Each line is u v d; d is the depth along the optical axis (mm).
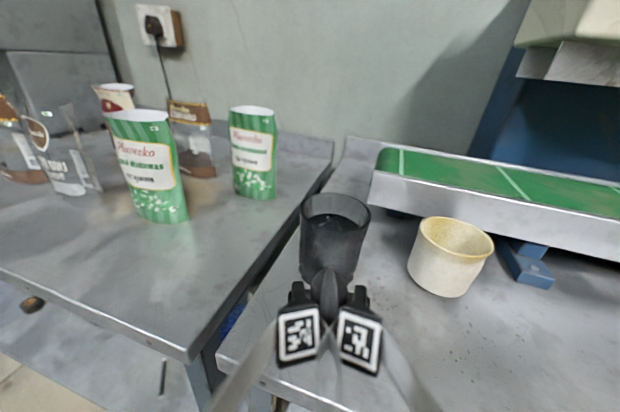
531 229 325
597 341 273
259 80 713
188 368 329
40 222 388
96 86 533
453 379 226
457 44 541
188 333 260
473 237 308
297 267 328
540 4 325
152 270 327
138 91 862
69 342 780
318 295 129
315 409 214
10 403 740
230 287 315
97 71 741
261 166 466
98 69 742
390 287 313
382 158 435
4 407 731
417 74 589
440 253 272
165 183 375
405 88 609
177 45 708
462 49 543
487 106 534
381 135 677
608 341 274
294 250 356
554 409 213
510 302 309
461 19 521
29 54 599
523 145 441
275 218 455
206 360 313
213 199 492
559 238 319
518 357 249
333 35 606
